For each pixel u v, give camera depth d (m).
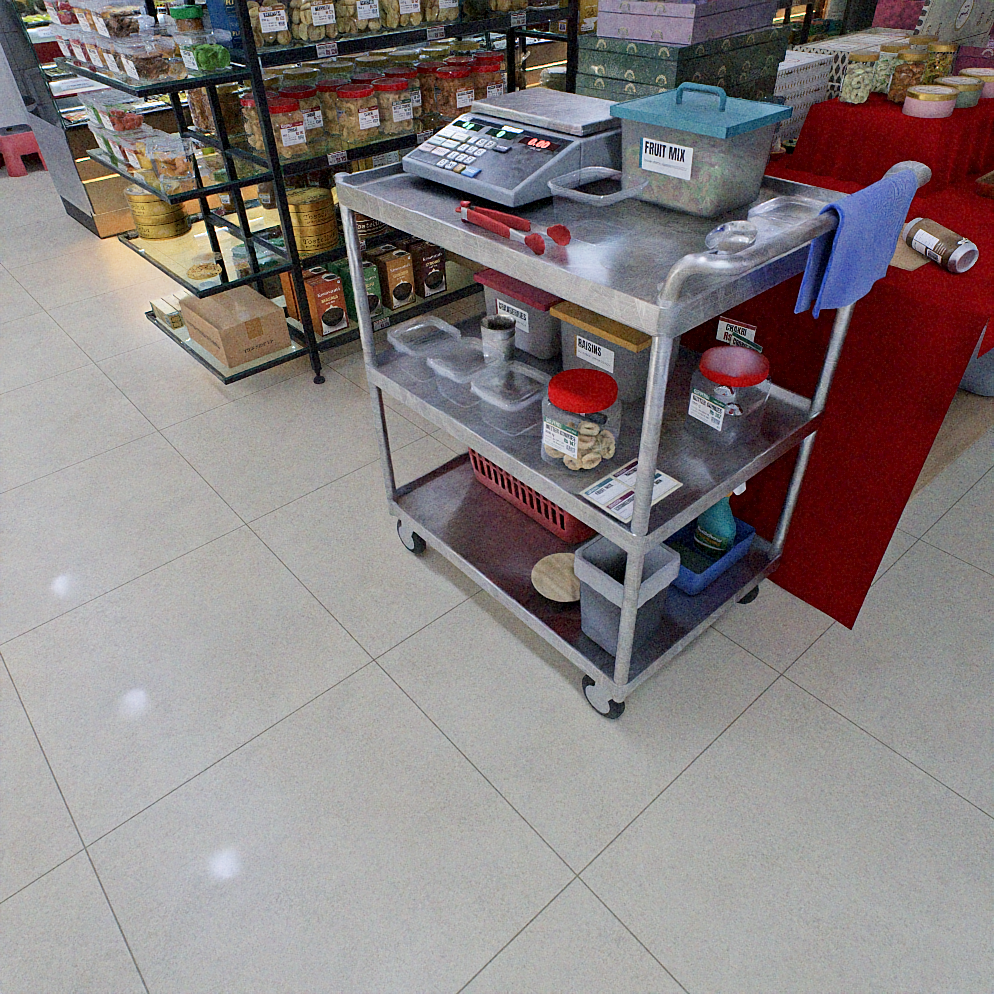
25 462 2.179
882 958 1.108
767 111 1.091
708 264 0.790
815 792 1.313
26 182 4.447
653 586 1.256
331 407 2.362
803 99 1.923
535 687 1.505
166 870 1.243
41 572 1.814
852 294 0.978
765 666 1.528
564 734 1.419
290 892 1.209
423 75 2.454
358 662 1.569
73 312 2.984
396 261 2.492
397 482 2.048
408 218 1.155
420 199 1.248
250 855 1.258
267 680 1.540
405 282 2.558
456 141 1.302
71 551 1.870
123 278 3.242
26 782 1.377
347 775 1.367
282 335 2.358
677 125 1.075
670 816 1.287
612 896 1.188
